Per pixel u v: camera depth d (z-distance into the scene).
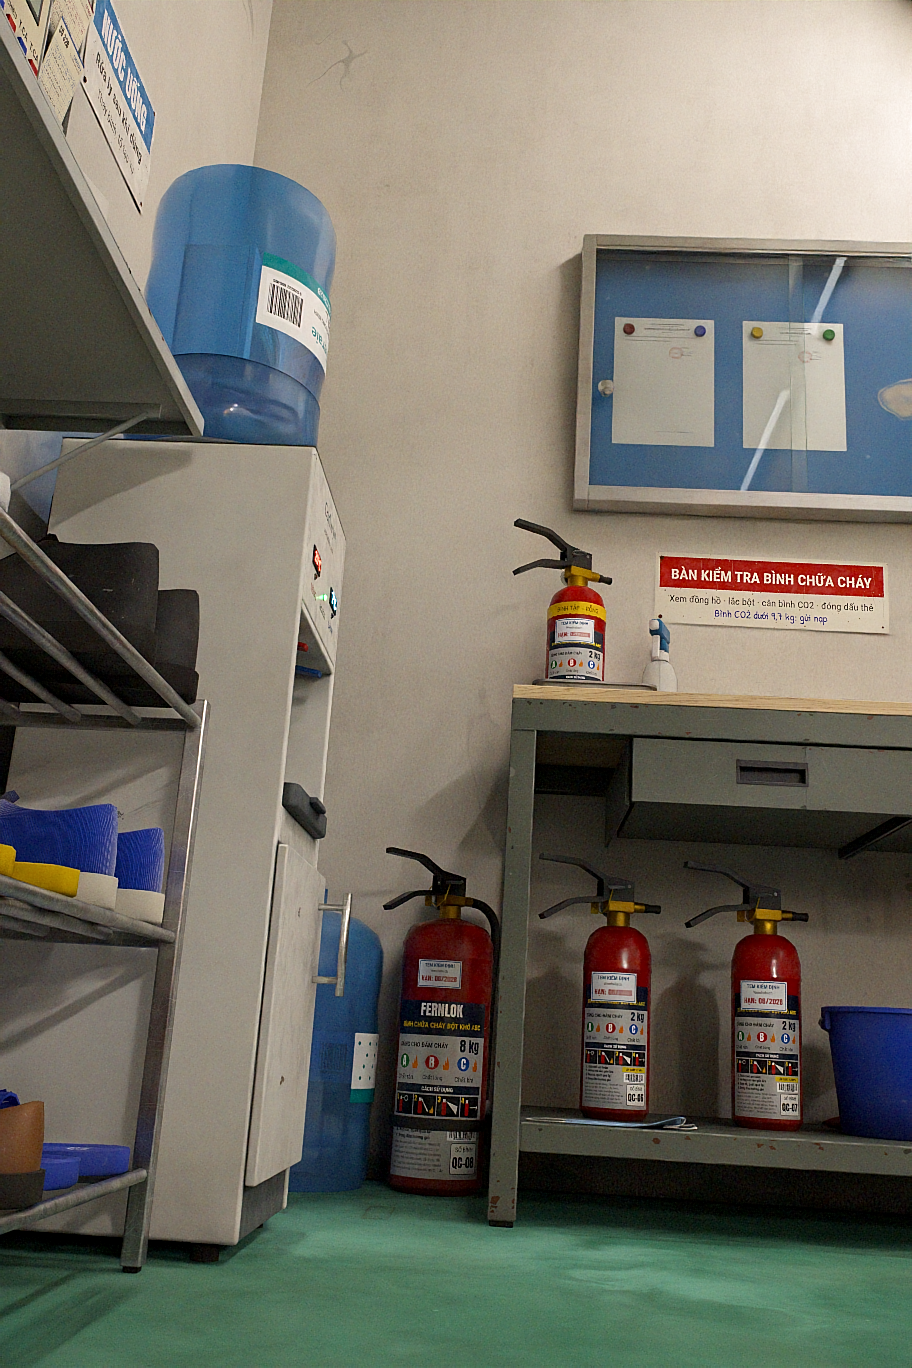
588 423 2.518
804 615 2.447
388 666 2.455
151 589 1.221
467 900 2.206
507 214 2.732
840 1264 1.564
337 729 2.423
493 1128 1.737
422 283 2.692
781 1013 1.933
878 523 2.498
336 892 2.335
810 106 2.779
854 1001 2.245
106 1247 1.374
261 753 1.461
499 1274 1.356
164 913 1.336
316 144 2.803
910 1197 2.151
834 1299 1.330
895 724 1.874
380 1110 2.225
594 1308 1.209
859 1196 2.155
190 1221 1.322
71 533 1.548
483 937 2.133
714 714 1.889
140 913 1.245
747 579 2.474
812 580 2.467
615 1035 1.932
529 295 2.674
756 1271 1.475
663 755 1.880
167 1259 1.326
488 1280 1.318
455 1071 2.041
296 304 1.706
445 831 2.359
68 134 1.718
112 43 1.868
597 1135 1.733
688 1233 1.754
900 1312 1.281
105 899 1.136
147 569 1.220
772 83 2.800
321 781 1.754
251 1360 0.944
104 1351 0.944
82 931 1.248
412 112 2.816
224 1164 1.336
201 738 1.389
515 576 2.497
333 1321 1.088
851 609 2.446
